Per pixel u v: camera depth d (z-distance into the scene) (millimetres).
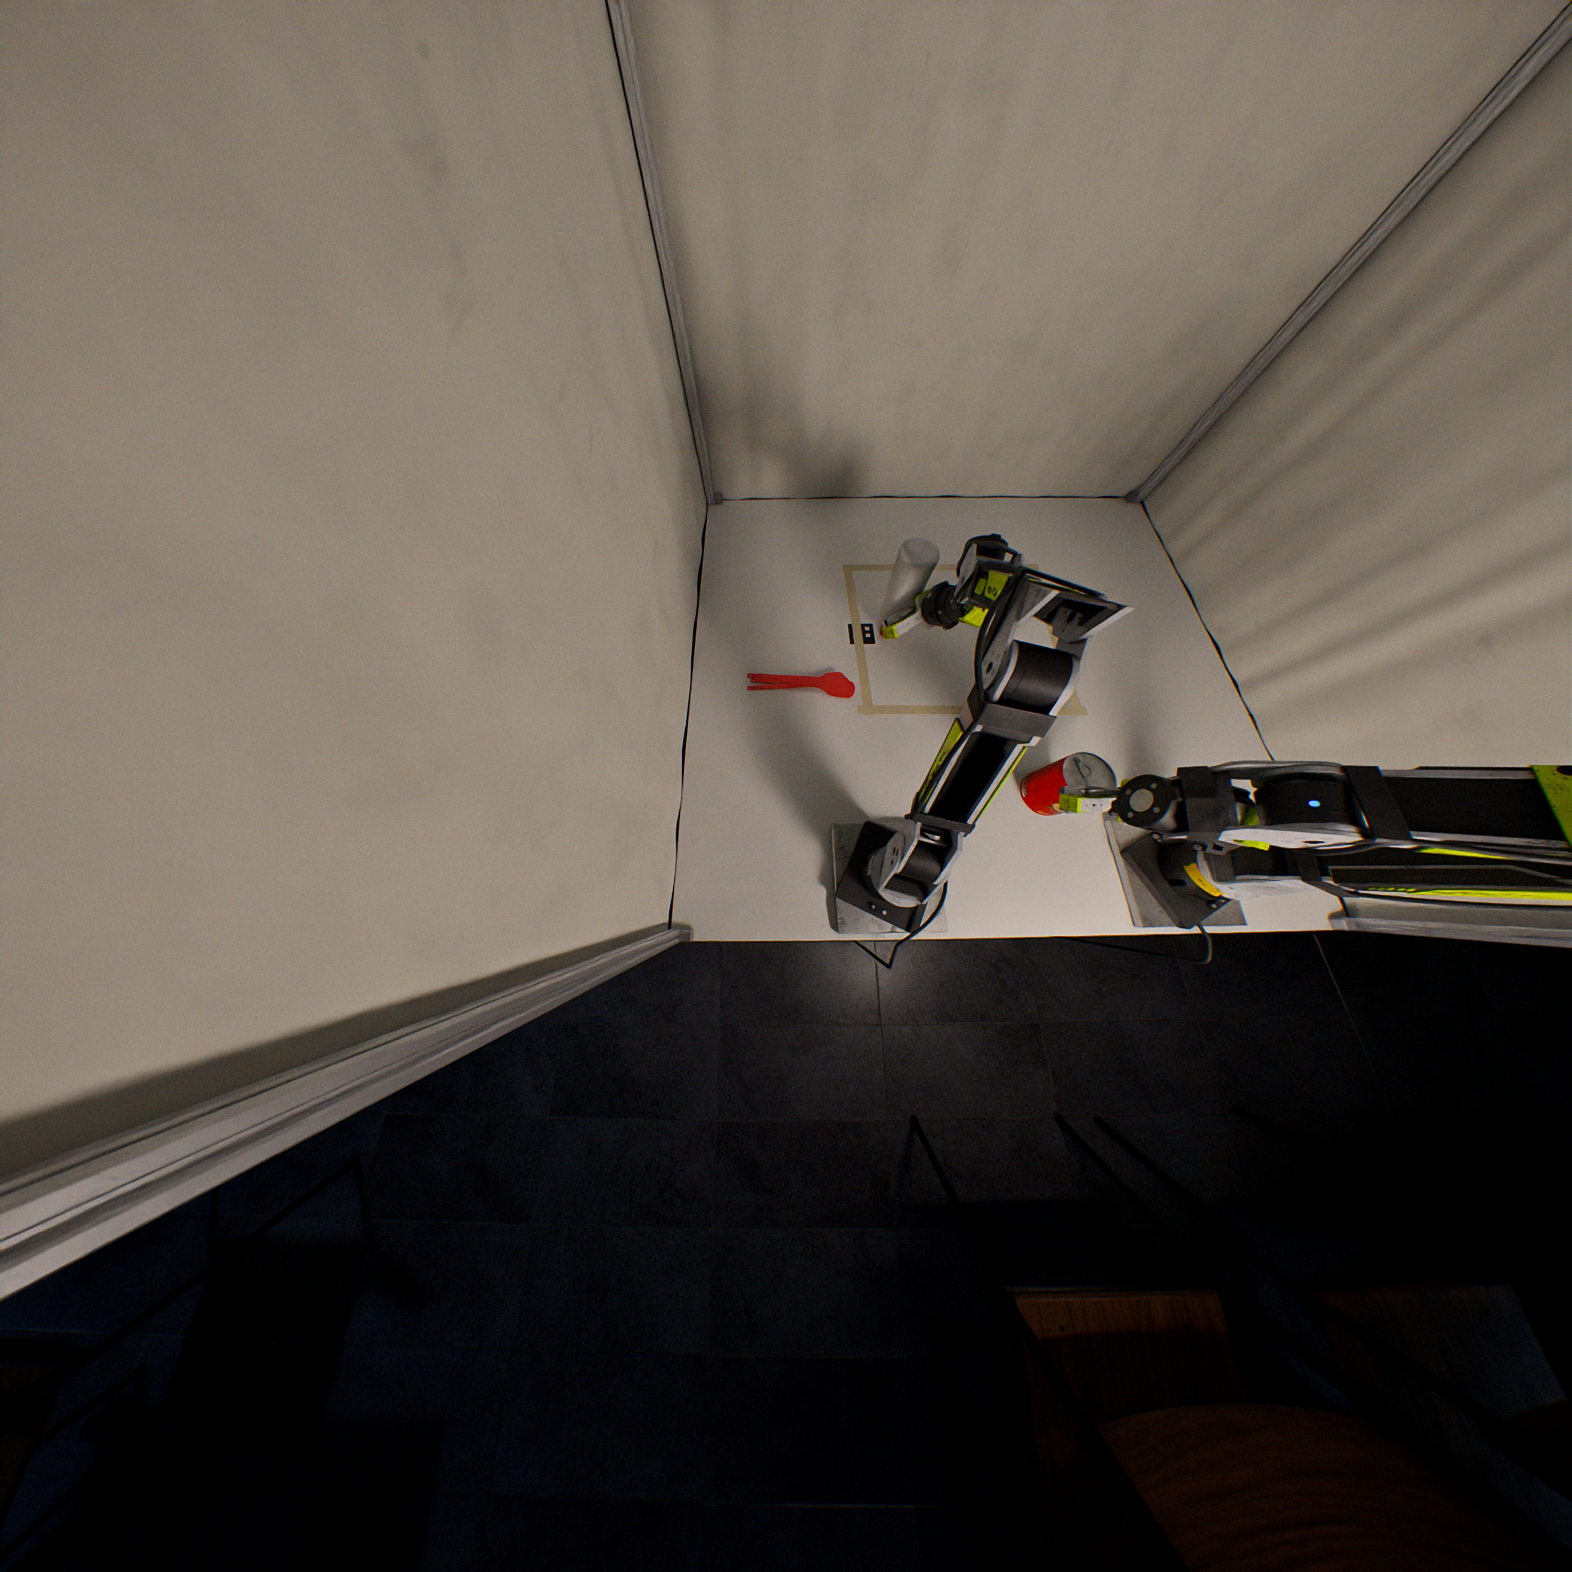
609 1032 1166
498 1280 967
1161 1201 1002
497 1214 1015
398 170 169
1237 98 433
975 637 770
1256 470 679
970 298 599
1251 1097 1078
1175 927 574
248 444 121
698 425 755
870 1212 1007
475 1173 1046
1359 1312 620
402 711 175
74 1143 90
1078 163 480
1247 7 385
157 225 102
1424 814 267
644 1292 957
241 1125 104
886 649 762
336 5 142
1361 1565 340
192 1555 807
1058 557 847
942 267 569
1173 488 832
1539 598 419
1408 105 433
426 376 188
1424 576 499
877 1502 827
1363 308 541
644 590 490
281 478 129
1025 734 324
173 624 106
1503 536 440
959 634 773
